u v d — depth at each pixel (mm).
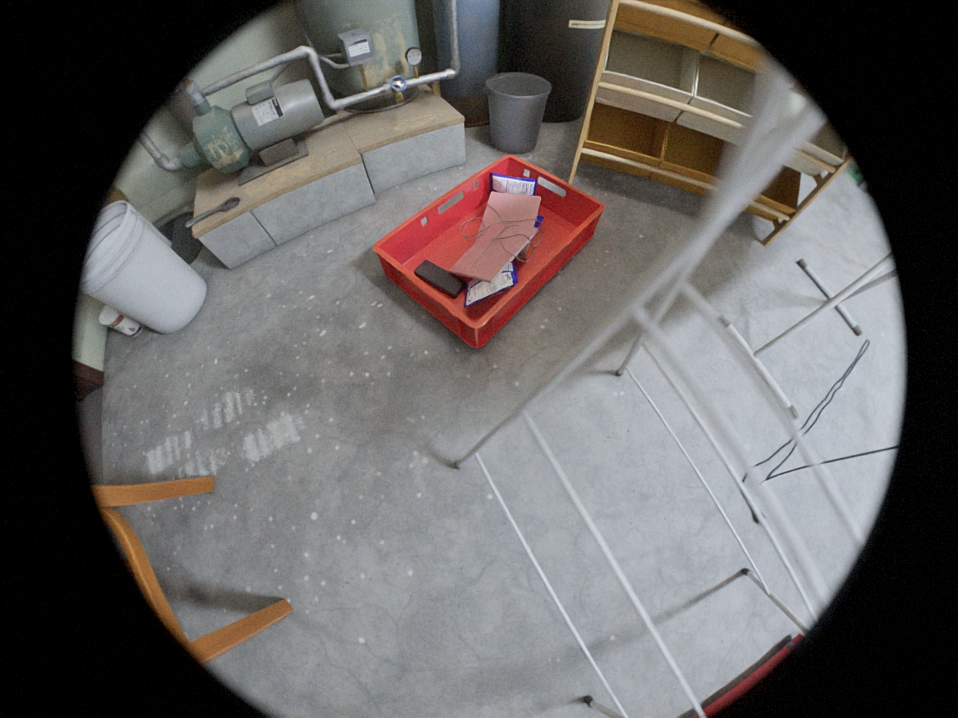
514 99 924
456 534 627
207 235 768
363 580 582
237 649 496
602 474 679
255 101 666
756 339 826
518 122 1009
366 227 975
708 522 629
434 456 692
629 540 620
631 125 968
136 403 717
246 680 469
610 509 648
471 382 764
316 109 759
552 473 680
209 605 529
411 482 668
